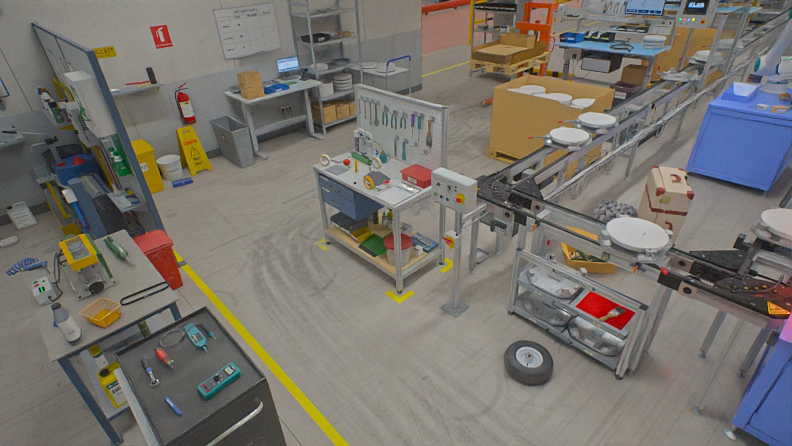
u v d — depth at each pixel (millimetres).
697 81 5621
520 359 3069
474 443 2647
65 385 3153
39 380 3203
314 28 6816
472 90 8719
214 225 4877
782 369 2253
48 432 2852
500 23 9176
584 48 7202
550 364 2960
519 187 3419
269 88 6139
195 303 3811
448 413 2819
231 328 3539
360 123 4162
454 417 2794
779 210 2765
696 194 4961
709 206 4739
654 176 3800
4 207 5030
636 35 12296
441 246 3985
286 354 3286
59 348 2355
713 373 2558
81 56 3383
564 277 2967
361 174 3812
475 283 3860
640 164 5650
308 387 3033
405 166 3908
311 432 2754
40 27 4331
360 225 4208
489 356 3184
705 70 5528
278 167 6088
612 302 3053
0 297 4009
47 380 3199
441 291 3792
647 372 3016
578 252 4024
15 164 4953
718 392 2869
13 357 3400
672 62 7963
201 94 6025
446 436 2691
